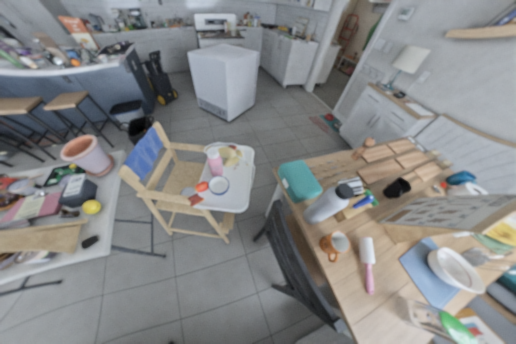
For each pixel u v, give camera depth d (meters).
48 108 1.200
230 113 2.109
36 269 0.437
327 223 0.627
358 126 1.828
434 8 1.101
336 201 0.436
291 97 2.844
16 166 1.483
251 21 2.877
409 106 1.245
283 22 3.122
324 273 0.520
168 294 0.971
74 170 0.686
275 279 1.087
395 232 0.573
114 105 1.844
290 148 1.961
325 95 3.061
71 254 0.476
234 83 1.819
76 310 0.838
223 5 2.861
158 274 1.041
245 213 1.395
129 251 0.724
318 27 2.302
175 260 1.114
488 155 1.005
